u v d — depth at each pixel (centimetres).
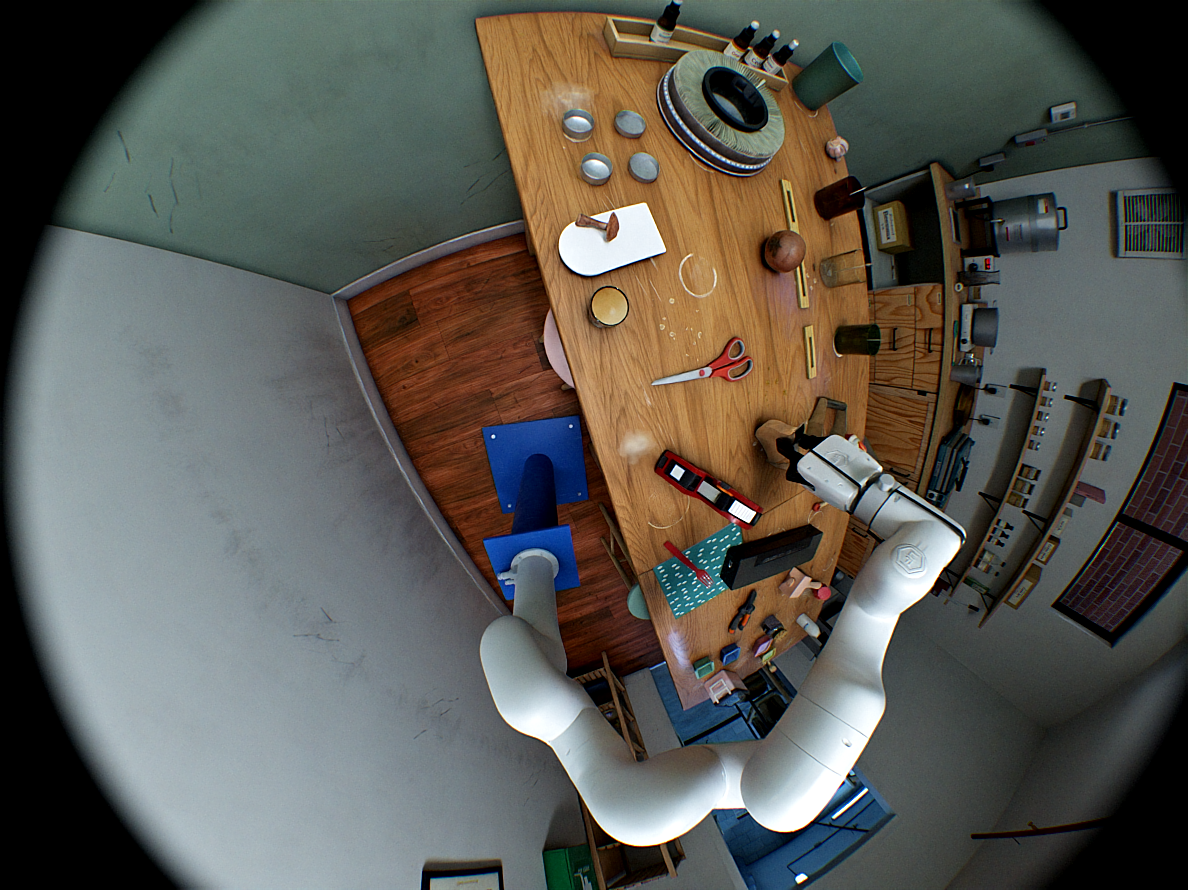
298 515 46.0
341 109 16.1
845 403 52.1
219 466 26.4
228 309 28.3
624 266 33.6
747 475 52.9
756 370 45.3
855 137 45.1
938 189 47.8
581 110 22.4
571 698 26.2
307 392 57.4
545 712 22.6
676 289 36.7
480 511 129.7
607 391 39.0
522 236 95.1
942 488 100.1
